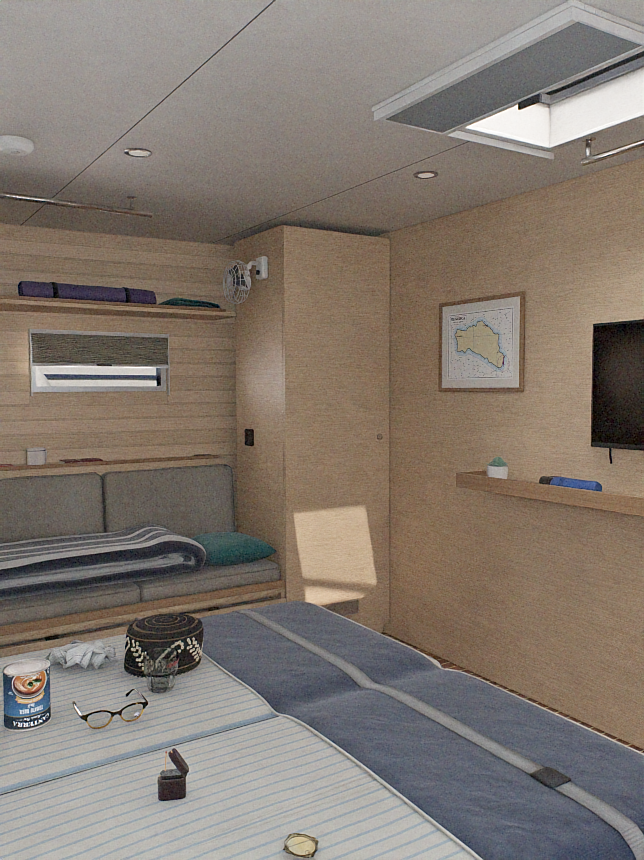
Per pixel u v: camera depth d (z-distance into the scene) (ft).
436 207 10.516
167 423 12.788
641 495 8.494
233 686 5.612
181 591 10.525
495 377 10.253
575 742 4.669
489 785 4.172
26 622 9.397
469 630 10.897
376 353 12.076
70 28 5.325
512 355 9.983
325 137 7.573
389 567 12.439
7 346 11.618
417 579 11.842
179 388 12.862
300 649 6.304
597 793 4.103
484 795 4.067
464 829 3.760
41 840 3.786
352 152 8.053
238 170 8.699
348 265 11.710
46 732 4.905
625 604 8.719
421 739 4.709
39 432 11.863
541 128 7.786
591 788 4.155
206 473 12.451
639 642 8.589
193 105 6.724
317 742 4.738
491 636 10.531
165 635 5.782
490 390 10.306
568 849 3.653
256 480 12.064
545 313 9.538
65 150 7.995
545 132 7.820
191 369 12.946
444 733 4.778
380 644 6.414
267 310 11.564
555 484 9.075
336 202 10.197
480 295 10.480
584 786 4.167
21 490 10.906
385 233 12.229
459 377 10.844
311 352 11.419
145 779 4.312
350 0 4.939
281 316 11.207
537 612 9.819
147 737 4.872
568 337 9.253
